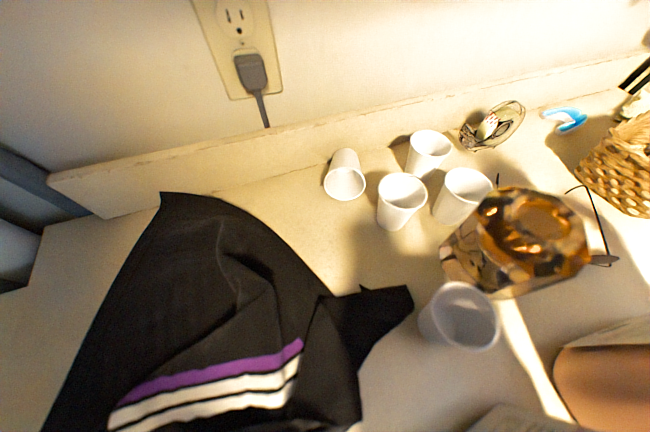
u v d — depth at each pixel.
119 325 0.228
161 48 0.218
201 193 0.316
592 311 0.253
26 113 0.219
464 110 0.382
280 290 0.243
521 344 0.233
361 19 0.261
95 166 0.246
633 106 0.444
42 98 0.215
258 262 0.265
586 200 0.337
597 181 0.332
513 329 0.240
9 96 0.206
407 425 0.197
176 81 0.243
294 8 0.231
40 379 0.205
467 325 0.219
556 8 0.345
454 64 0.358
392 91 0.355
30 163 0.241
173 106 0.261
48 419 0.190
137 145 0.280
